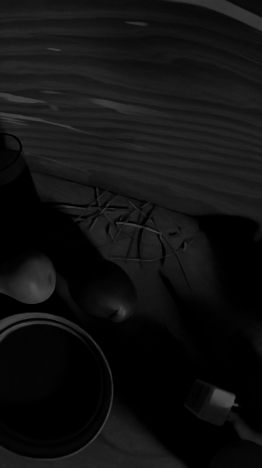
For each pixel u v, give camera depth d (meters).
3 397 0.212
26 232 0.323
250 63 0.144
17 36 0.170
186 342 0.272
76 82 0.209
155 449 0.202
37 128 0.285
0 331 0.245
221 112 0.195
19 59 0.194
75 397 0.224
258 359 0.263
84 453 0.194
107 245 0.327
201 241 0.345
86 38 0.165
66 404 0.218
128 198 0.369
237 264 0.332
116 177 0.335
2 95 0.243
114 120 0.243
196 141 0.236
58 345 0.252
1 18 0.153
